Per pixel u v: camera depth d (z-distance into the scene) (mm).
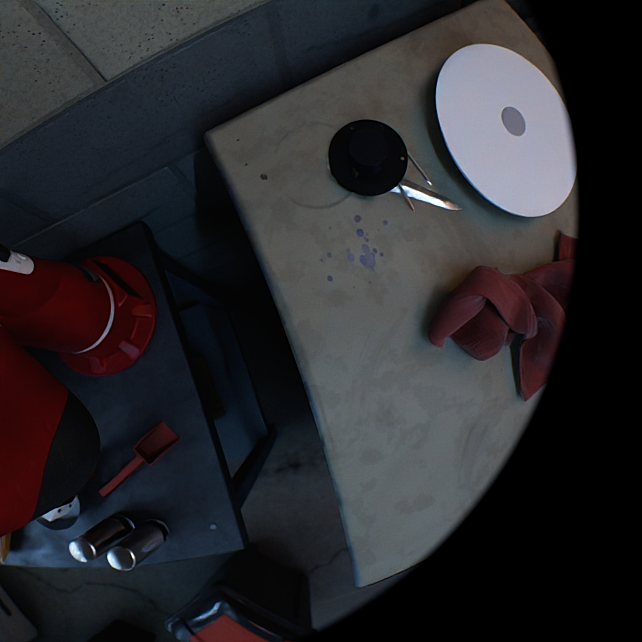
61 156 532
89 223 711
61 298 532
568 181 228
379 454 291
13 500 243
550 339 206
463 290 267
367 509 273
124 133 526
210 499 527
